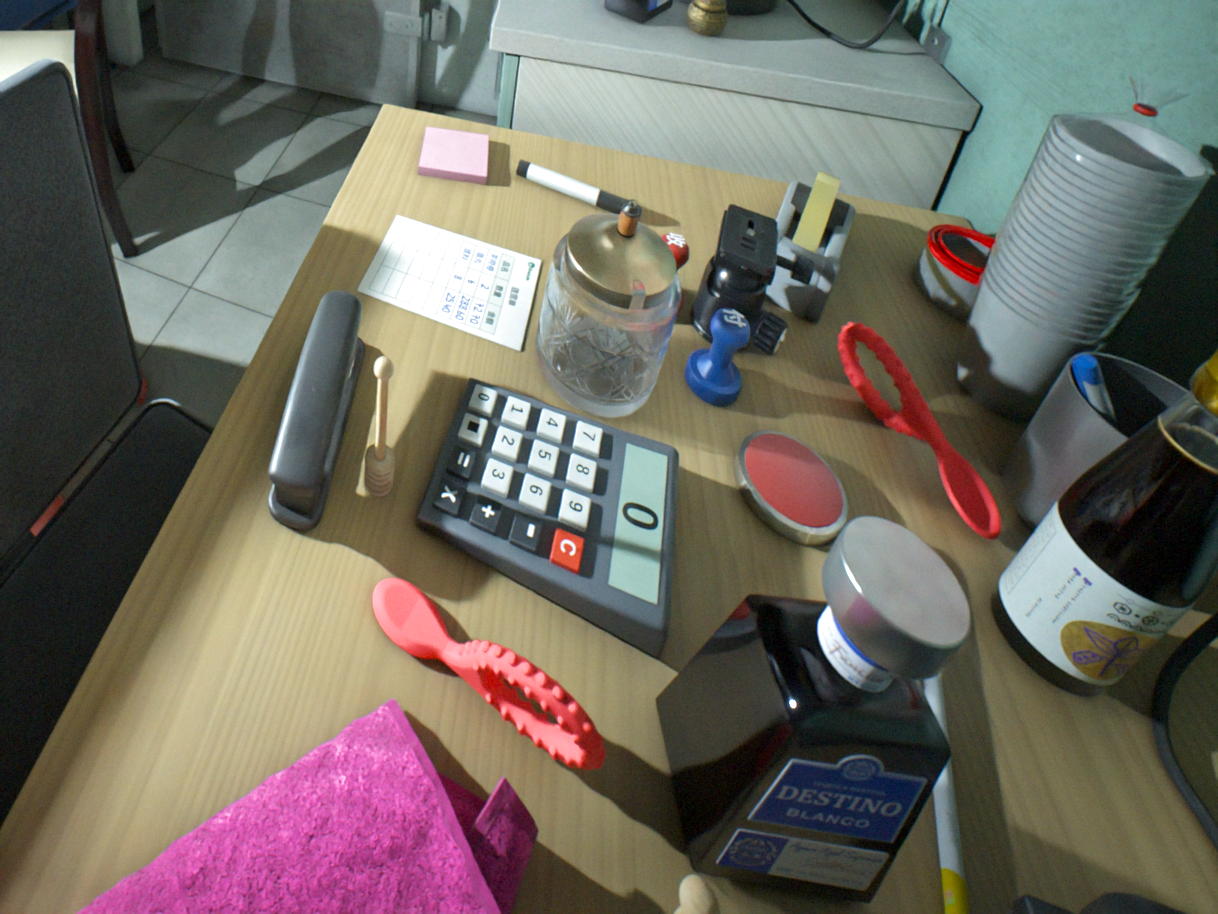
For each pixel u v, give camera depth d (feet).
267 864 0.791
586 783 0.900
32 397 1.999
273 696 1.017
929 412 1.267
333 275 1.905
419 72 7.338
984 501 1.169
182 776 0.924
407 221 2.097
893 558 0.662
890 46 2.331
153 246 5.529
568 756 0.882
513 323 1.715
